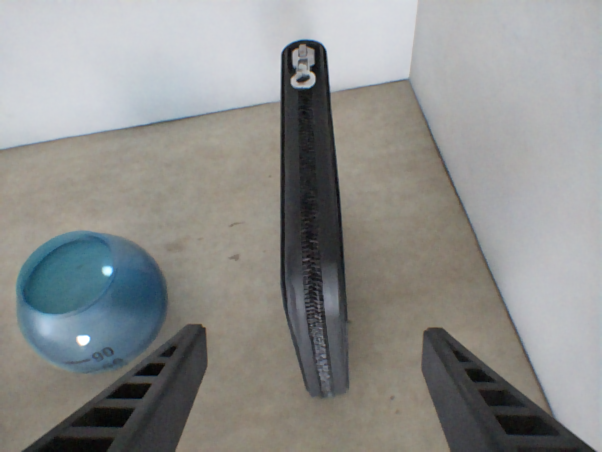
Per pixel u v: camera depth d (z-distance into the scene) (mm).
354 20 311
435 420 224
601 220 163
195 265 281
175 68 320
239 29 304
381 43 328
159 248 290
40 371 254
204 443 227
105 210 310
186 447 227
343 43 323
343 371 193
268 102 353
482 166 251
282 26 307
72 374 251
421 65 321
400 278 265
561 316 199
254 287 270
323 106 183
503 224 239
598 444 190
